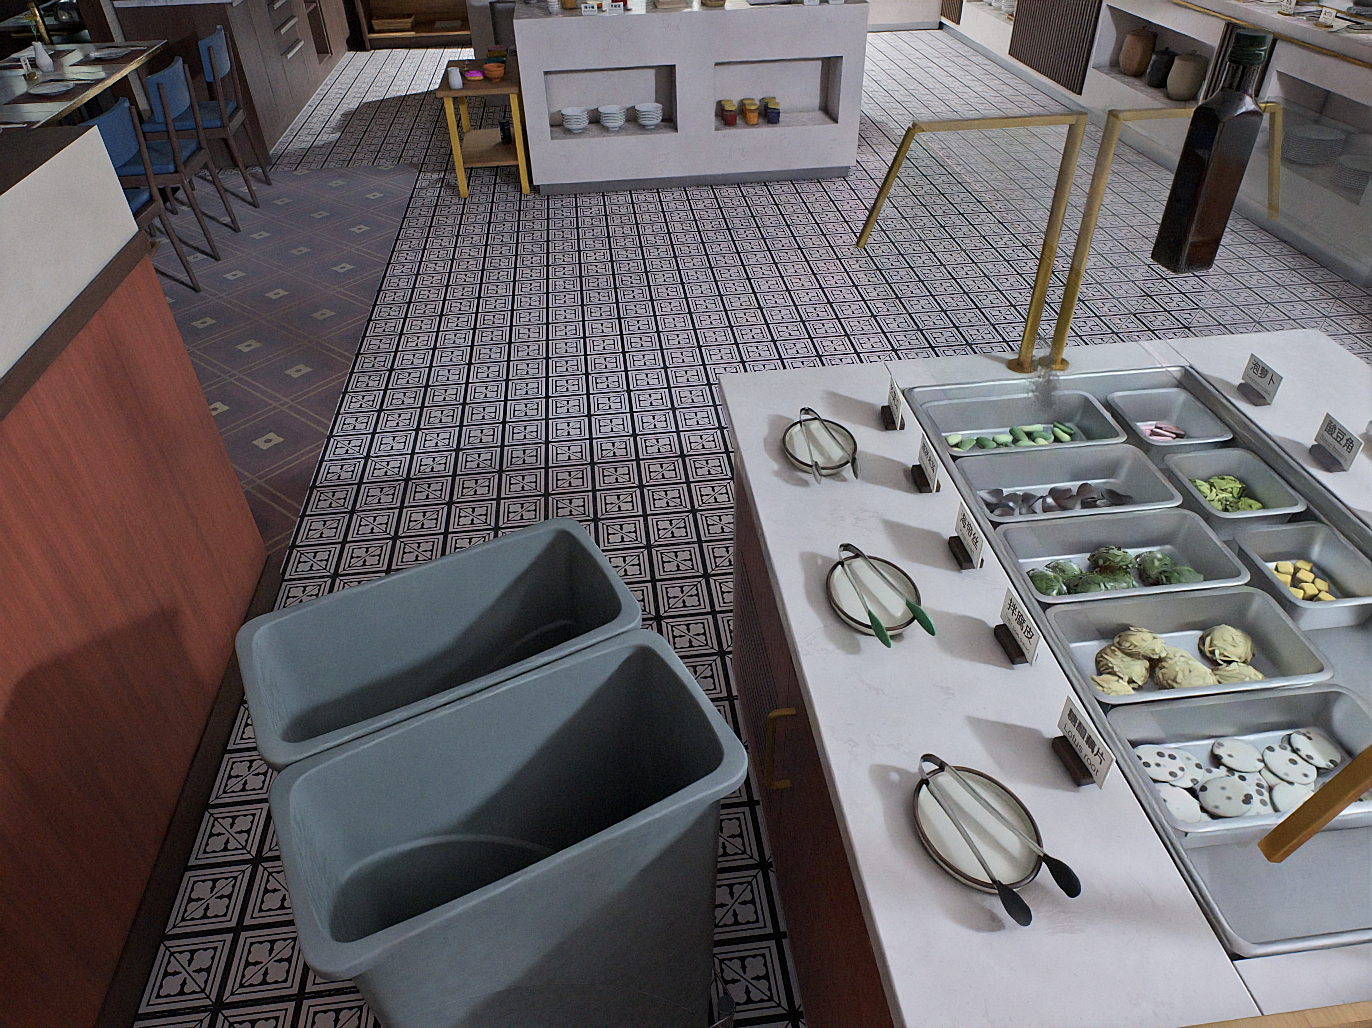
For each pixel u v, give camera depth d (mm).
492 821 1305
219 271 4414
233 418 3369
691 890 1204
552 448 3172
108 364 1865
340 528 2852
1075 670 1148
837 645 1192
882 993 1013
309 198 5185
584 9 4602
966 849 954
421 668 1465
